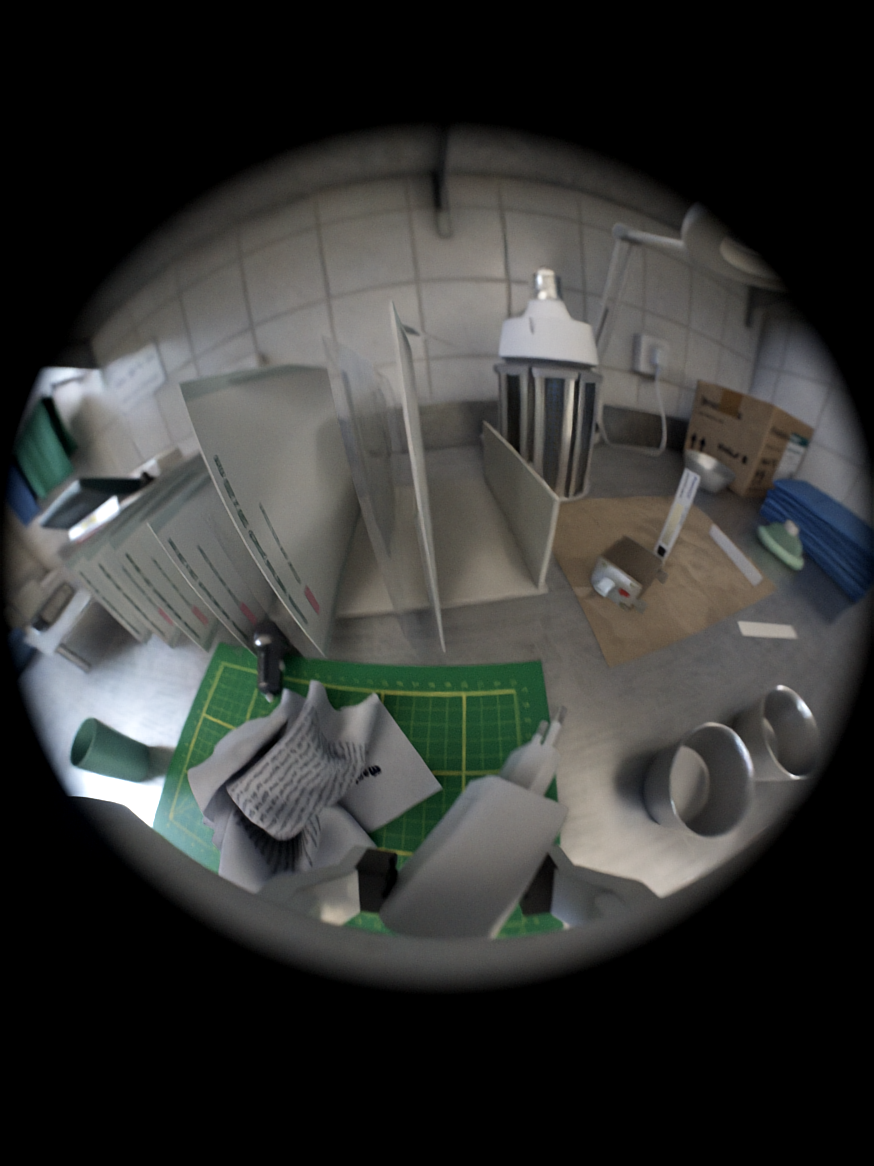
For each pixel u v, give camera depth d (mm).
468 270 267
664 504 289
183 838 55
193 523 120
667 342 317
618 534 249
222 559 148
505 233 214
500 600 205
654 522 260
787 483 203
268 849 60
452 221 199
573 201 149
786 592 141
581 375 197
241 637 156
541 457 270
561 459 265
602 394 422
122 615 145
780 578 157
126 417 289
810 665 79
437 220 193
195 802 77
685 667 131
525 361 218
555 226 193
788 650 100
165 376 272
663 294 245
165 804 67
